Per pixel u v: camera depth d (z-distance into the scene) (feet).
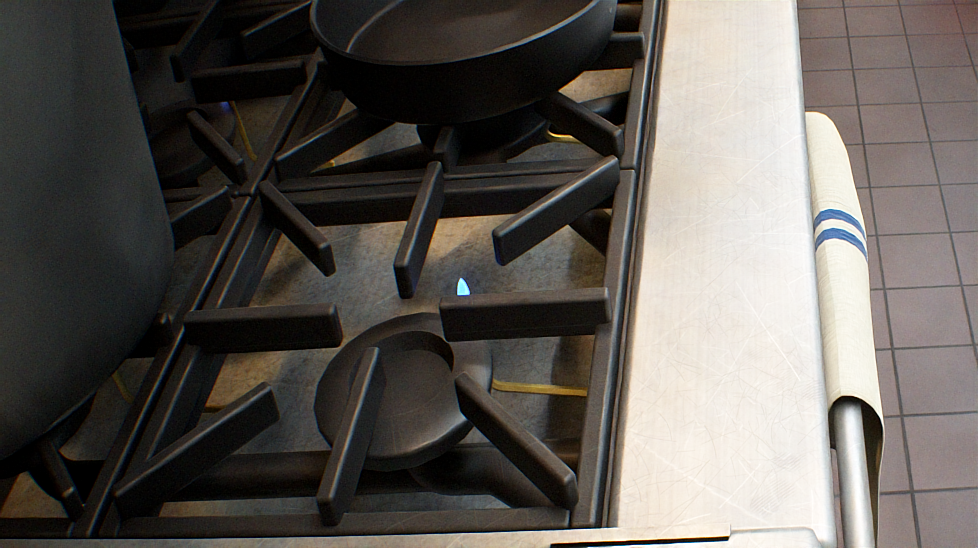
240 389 3.207
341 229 3.762
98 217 2.051
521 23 3.129
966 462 6.448
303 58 4.550
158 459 1.988
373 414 2.155
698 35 3.267
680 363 2.286
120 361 2.154
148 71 3.833
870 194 8.311
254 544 1.848
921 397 6.823
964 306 7.409
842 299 3.700
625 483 2.062
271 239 2.756
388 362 2.462
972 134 8.872
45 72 1.869
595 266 3.585
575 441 2.574
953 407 6.759
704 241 2.569
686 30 3.291
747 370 2.269
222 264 2.539
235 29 3.467
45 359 1.980
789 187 2.714
